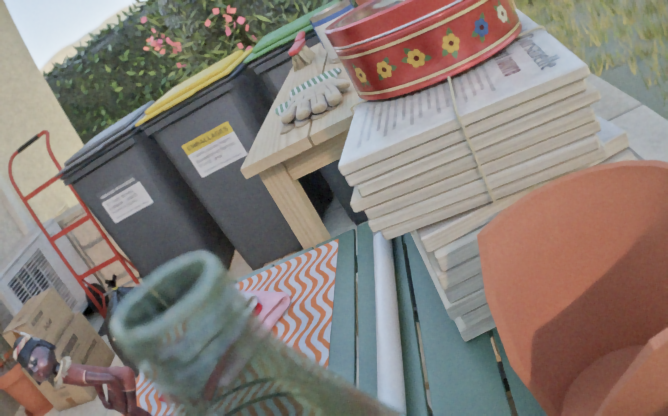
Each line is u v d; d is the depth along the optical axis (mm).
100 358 2475
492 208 440
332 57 1315
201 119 2316
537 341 357
